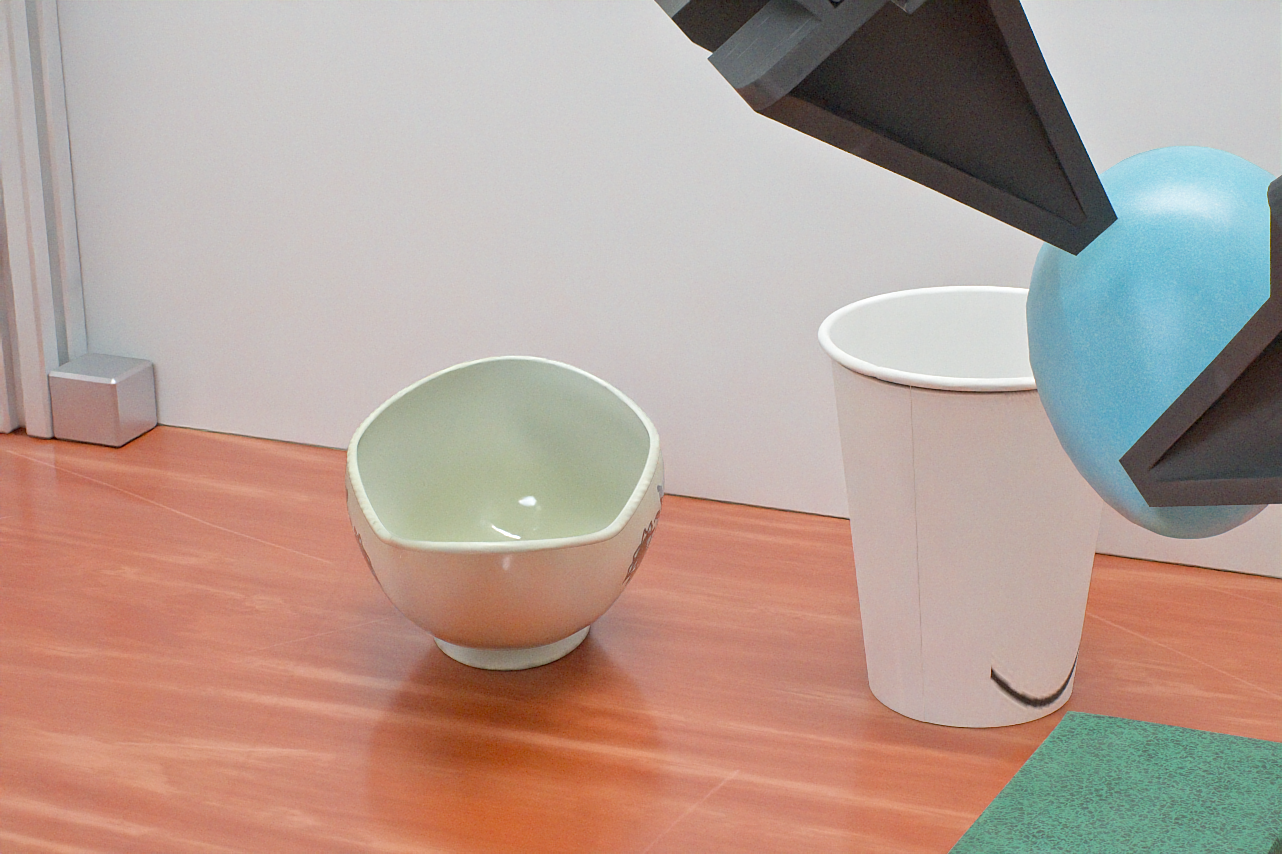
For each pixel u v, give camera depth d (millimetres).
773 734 779
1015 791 675
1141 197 503
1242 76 833
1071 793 672
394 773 761
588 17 916
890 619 778
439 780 756
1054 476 750
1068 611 776
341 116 967
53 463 1004
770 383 931
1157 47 841
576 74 924
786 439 935
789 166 903
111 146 1011
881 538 769
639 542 810
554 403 881
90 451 1016
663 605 868
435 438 876
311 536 931
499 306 965
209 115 989
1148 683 806
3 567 910
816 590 877
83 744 782
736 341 931
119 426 1015
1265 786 671
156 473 992
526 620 765
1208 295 490
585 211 939
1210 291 490
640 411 842
